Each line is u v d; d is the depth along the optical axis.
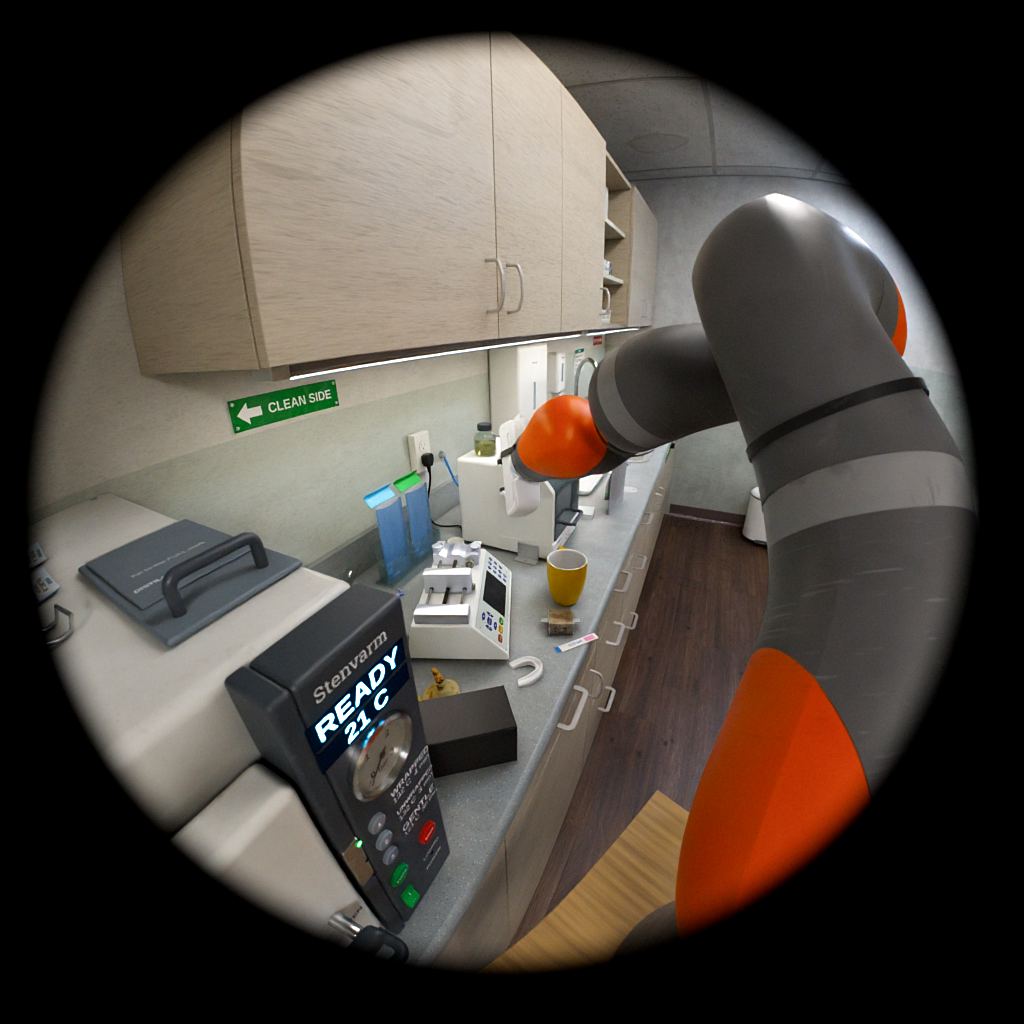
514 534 1.099
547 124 0.899
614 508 1.380
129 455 0.564
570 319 1.259
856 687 0.168
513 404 1.526
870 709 0.159
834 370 0.223
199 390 0.647
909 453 0.196
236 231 0.370
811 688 0.182
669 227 2.573
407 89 0.495
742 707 0.219
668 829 0.514
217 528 0.717
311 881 0.238
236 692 0.212
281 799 0.215
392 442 1.117
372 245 0.514
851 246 0.244
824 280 0.227
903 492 0.191
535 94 0.819
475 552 0.924
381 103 0.465
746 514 2.921
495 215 0.771
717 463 3.033
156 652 0.233
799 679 0.191
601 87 1.371
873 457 0.206
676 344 0.419
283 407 0.799
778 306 0.241
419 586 1.005
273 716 0.203
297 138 0.381
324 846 0.250
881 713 0.156
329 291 0.470
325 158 0.419
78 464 0.498
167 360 0.507
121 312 0.511
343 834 0.266
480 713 0.579
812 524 0.225
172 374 0.602
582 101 1.504
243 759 0.236
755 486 2.970
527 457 0.680
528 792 0.678
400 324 0.591
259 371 0.502
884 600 0.179
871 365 0.213
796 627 0.211
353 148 0.449
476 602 0.806
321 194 0.428
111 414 0.530
